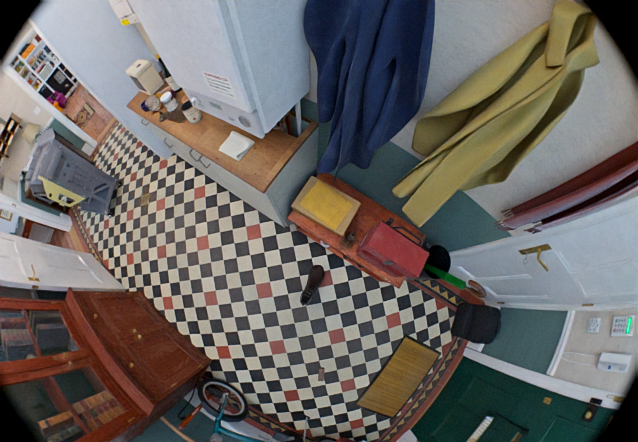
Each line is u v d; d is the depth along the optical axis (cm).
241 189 114.4
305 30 40.4
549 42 10.1
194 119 86.2
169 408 84.4
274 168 83.0
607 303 28.2
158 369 85.1
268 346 139.2
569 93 13.7
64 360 36.1
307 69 59.3
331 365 136.4
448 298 147.9
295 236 158.1
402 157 77.3
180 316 141.4
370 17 26.3
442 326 142.6
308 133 87.1
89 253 145.4
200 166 134.4
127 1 31.5
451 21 24.0
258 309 145.5
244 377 132.2
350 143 77.1
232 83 42.1
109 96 80.6
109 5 32.0
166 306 142.6
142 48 78.5
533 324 83.6
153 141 144.1
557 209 33.1
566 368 38.7
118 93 86.0
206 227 158.5
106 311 87.7
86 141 162.2
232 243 156.1
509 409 58.3
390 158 82.5
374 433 119.4
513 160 39.5
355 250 112.3
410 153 72.4
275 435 87.4
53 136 68.2
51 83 156.6
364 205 118.0
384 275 109.4
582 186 25.0
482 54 26.1
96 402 37.1
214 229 158.3
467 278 132.3
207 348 136.5
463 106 33.8
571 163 25.8
